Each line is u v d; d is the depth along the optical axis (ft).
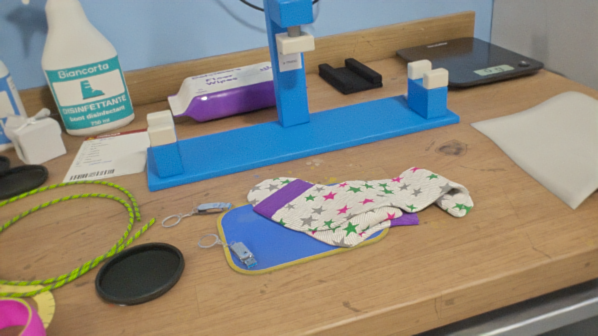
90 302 1.449
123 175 2.126
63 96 2.427
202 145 2.231
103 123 2.538
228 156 2.109
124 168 2.178
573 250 1.433
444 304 1.363
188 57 2.891
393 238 1.565
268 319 1.320
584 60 2.648
